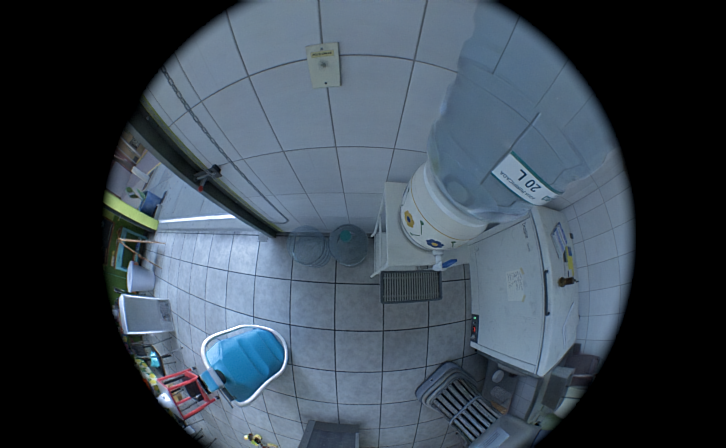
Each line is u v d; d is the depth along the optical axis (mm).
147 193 973
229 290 1136
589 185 302
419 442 675
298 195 764
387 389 959
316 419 791
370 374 1007
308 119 356
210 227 1316
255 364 648
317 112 337
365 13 93
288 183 656
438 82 238
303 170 579
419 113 338
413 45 159
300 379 946
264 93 243
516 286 711
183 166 336
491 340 816
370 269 1287
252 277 1201
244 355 613
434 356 1065
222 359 445
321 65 193
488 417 329
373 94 293
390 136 430
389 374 1011
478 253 1165
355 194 773
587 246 405
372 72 234
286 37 119
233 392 392
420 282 753
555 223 554
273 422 692
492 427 236
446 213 307
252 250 1277
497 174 145
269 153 463
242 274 1199
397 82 256
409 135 420
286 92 259
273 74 200
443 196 299
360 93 290
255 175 567
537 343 420
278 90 247
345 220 1101
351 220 1101
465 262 520
